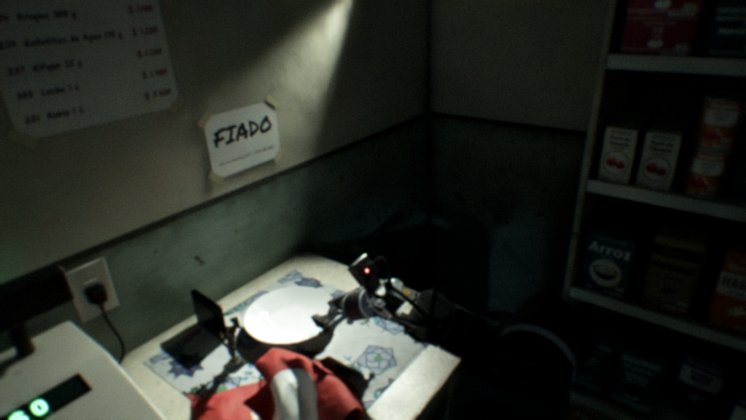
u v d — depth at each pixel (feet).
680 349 5.099
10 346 2.822
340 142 4.744
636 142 3.668
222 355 3.369
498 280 6.222
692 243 3.715
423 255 6.706
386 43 4.955
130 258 3.285
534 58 4.935
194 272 3.729
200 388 3.096
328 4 4.189
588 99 4.760
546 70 4.906
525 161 5.401
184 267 3.646
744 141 4.116
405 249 6.264
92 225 3.035
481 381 1.668
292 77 4.058
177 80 3.257
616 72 3.858
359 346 3.394
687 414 4.494
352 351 3.350
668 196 3.617
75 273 2.997
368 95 4.920
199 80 3.386
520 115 5.245
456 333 2.775
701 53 3.380
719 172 3.432
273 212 4.245
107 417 2.213
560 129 5.033
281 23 3.836
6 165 2.600
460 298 6.734
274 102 3.959
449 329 2.761
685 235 3.770
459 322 2.797
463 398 1.700
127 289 3.321
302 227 4.591
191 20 3.236
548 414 1.544
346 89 4.632
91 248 3.061
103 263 3.122
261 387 3.074
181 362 3.322
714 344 4.326
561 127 5.021
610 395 4.631
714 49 3.173
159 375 3.217
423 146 6.017
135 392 2.333
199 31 3.300
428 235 6.674
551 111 5.025
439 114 5.863
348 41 4.498
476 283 6.462
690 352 4.329
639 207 4.833
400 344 3.395
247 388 3.069
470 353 1.793
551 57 4.830
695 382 4.367
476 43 5.255
